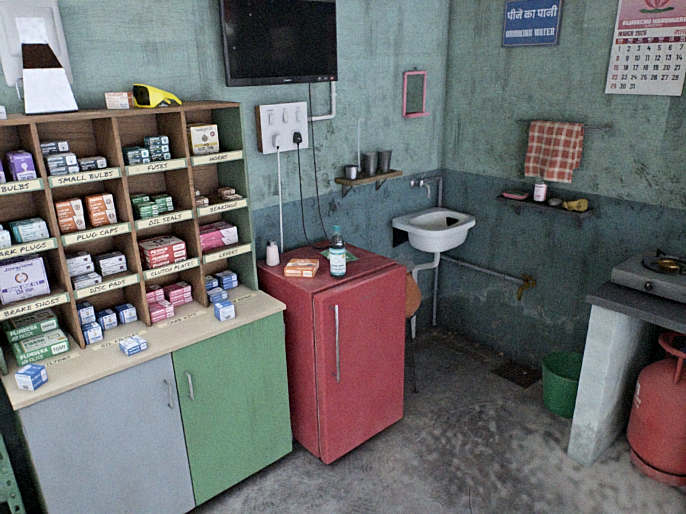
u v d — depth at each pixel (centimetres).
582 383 214.7
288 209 243.8
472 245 306.8
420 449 235.3
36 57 152.9
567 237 260.1
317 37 220.7
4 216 168.2
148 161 173.5
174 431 184.2
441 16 277.2
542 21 242.2
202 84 201.2
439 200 312.9
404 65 268.7
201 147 191.2
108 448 169.1
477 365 298.3
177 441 186.2
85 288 168.3
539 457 229.1
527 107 259.3
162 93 175.2
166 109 170.8
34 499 200.0
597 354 206.4
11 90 161.7
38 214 172.1
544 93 250.9
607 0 220.0
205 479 199.2
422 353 311.7
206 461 197.2
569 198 254.3
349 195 267.0
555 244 266.0
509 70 261.7
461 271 318.2
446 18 280.1
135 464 177.3
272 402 211.8
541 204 255.2
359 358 217.1
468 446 236.5
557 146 243.4
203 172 209.6
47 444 155.7
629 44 217.0
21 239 158.6
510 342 303.1
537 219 270.3
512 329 299.7
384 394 235.2
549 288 274.9
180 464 189.6
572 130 237.6
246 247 204.9
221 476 204.1
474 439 240.7
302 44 216.8
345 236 272.7
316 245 247.5
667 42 206.5
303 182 245.5
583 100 237.7
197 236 190.2
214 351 186.6
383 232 291.3
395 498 209.4
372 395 229.5
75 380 156.2
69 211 166.6
